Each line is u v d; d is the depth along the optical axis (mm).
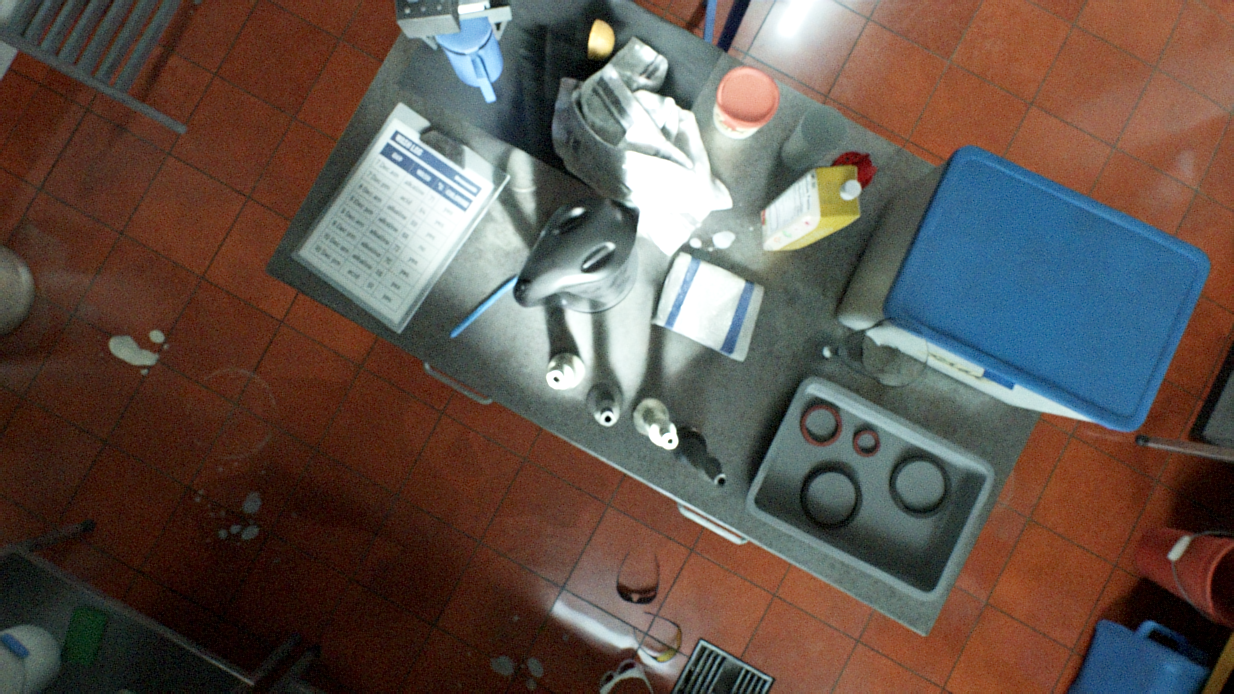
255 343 1610
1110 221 598
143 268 1618
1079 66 1643
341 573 1584
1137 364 592
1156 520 1590
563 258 531
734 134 745
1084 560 1586
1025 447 1598
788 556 739
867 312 651
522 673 1573
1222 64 1644
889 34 1647
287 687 1402
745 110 710
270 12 1649
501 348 750
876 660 1574
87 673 1353
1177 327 590
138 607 1580
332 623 1578
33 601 1360
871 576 738
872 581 738
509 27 767
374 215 751
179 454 1597
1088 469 1596
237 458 1597
